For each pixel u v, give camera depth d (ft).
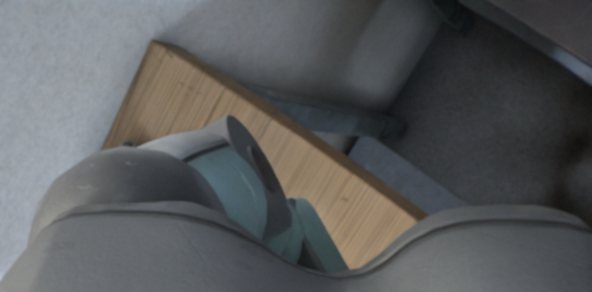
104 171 0.221
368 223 1.707
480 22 3.882
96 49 1.828
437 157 4.247
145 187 0.217
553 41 1.557
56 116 1.897
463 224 0.182
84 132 2.054
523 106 3.850
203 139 0.285
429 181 3.756
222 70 2.430
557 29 1.539
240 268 0.178
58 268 0.177
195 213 0.199
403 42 3.718
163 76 1.980
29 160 1.937
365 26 3.147
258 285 0.175
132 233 0.187
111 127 2.136
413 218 1.636
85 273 0.174
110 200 0.214
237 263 0.180
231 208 0.263
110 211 0.199
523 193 3.966
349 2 2.833
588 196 3.726
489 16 3.343
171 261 0.176
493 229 0.177
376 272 0.191
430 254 0.178
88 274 0.174
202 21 2.120
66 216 0.201
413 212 1.677
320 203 1.774
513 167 3.970
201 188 0.241
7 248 2.146
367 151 3.937
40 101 1.800
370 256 1.722
